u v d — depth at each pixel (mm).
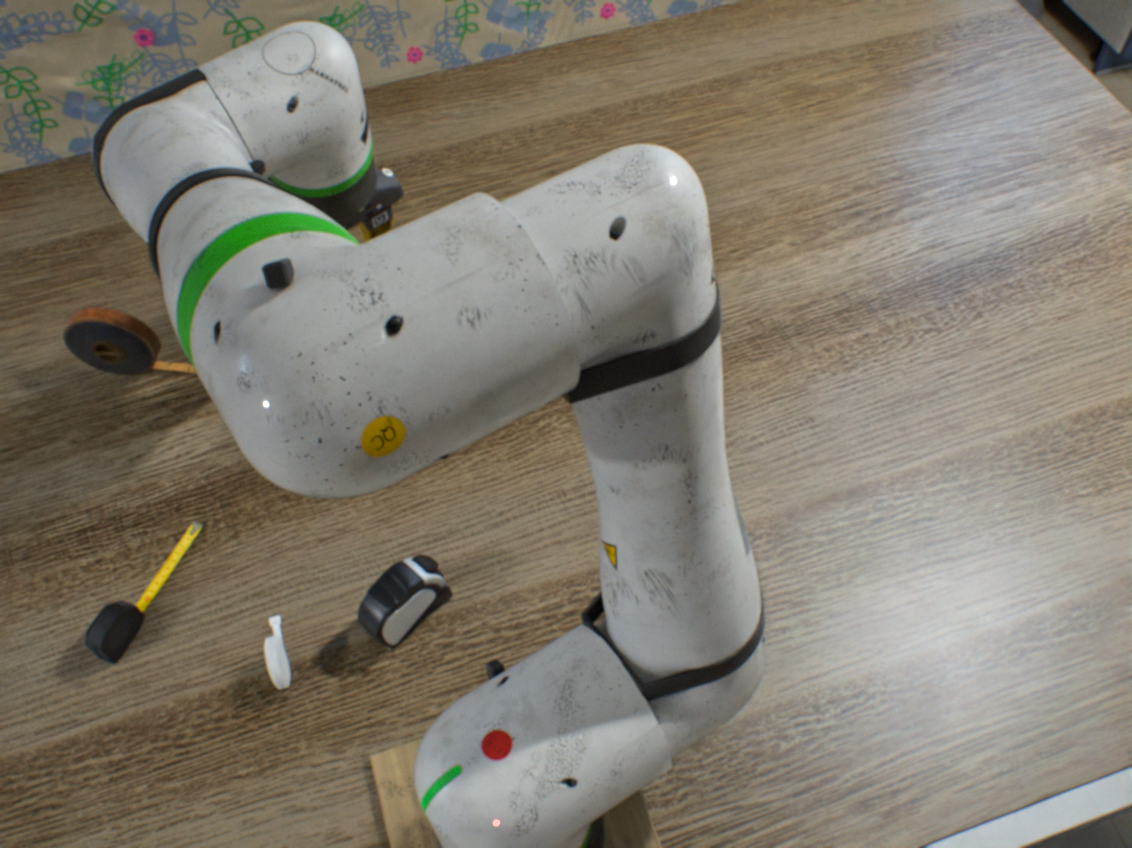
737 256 1427
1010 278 1388
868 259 1416
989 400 1275
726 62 1673
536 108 1622
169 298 624
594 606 872
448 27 1628
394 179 1115
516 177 1532
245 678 1099
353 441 516
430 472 1240
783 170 1523
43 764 1053
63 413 1308
